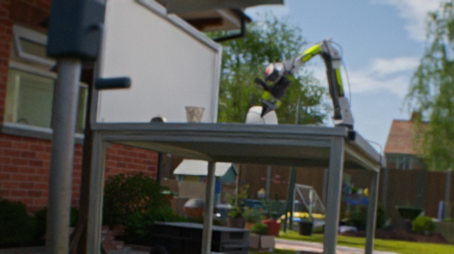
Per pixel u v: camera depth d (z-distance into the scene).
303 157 3.135
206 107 3.448
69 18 1.125
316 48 2.364
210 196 3.534
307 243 8.023
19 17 4.877
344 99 2.475
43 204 5.556
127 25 2.516
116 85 1.119
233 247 3.908
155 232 4.184
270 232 8.734
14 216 4.584
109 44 2.404
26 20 4.964
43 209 5.093
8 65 4.866
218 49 3.447
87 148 3.178
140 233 5.455
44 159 5.489
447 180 15.644
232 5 1.971
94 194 2.397
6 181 5.058
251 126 2.092
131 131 2.297
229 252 3.909
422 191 15.066
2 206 4.346
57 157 1.183
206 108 3.450
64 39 1.133
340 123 2.487
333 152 1.994
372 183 3.153
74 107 1.187
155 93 2.843
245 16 6.617
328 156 2.919
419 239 10.339
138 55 2.642
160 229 4.132
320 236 9.734
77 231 3.185
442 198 15.777
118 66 2.496
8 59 4.853
